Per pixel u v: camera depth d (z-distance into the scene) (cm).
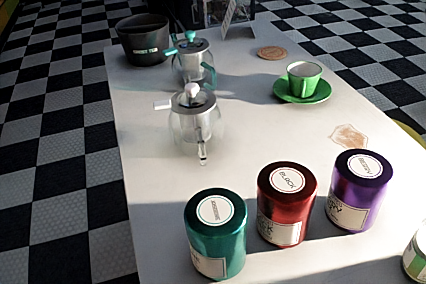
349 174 47.0
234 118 76.8
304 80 75.9
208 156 67.4
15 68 312.4
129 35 91.1
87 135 225.4
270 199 44.7
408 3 400.1
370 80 259.7
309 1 405.7
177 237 53.3
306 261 49.0
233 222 41.9
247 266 48.9
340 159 49.4
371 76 264.2
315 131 71.6
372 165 48.0
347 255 49.2
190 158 67.2
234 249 43.4
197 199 45.0
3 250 157.8
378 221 53.4
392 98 239.7
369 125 72.2
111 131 227.4
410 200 56.1
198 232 41.1
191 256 48.8
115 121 78.3
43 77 293.0
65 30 377.4
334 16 364.9
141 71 96.4
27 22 414.8
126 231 164.9
